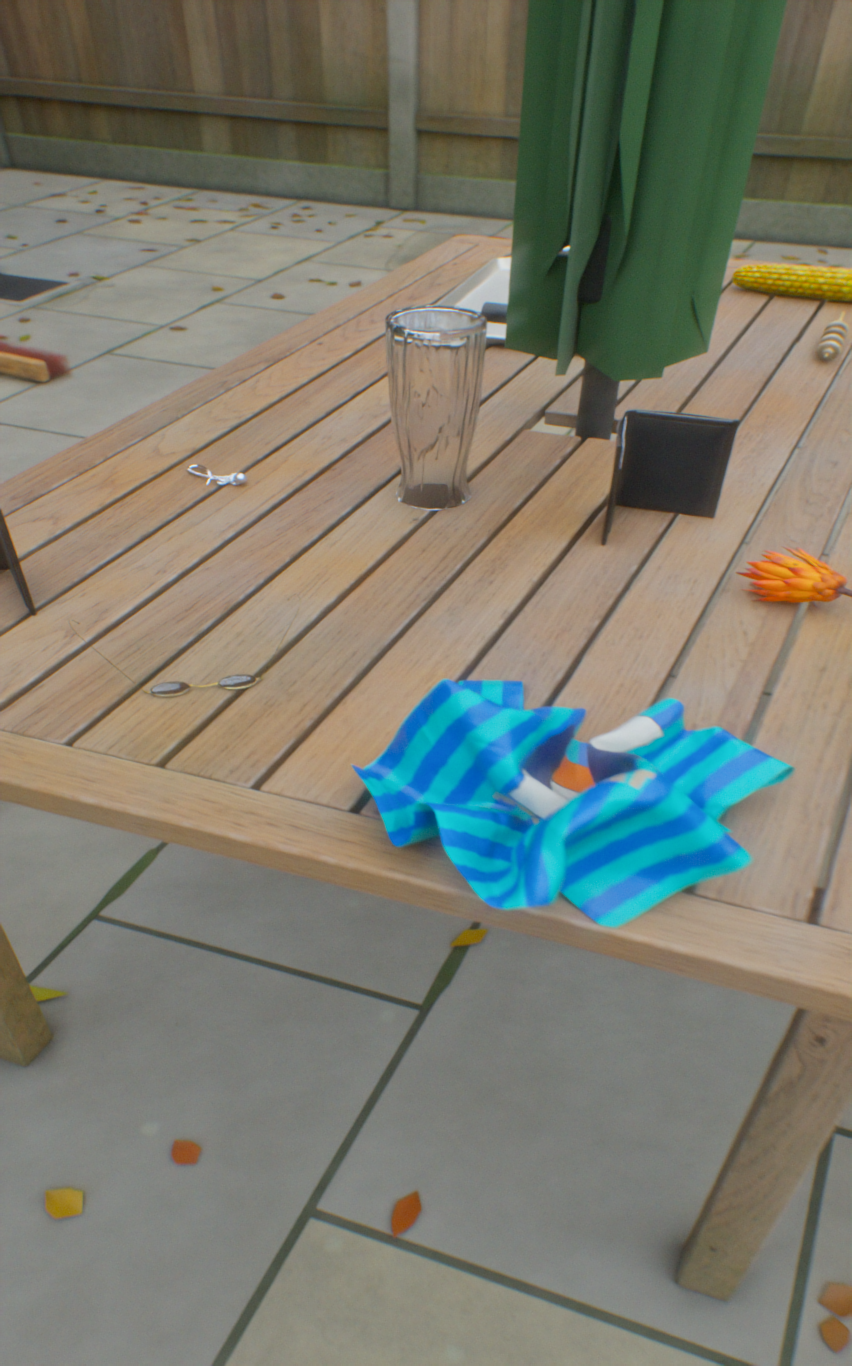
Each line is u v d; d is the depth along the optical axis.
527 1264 1.164
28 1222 1.196
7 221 4.586
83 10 4.797
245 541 1.027
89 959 1.477
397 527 1.052
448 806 0.661
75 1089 1.322
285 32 4.587
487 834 0.671
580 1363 1.092
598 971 1.468
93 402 3.063
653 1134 1.282
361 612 0.928
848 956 0.631
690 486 1.053
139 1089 1.322
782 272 1.622
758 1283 1.153
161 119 4.998
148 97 4.914
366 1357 1.094
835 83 4.094
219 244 4.379
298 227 4.606
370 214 4.796
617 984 1.452
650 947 0.640
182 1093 1.317
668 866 0.648
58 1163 1.248
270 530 1.045
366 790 0.746
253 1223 1.195
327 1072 1.341
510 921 0.669
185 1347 1.100
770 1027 1.402
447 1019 1.404
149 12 4.707
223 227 4.586
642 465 1.052
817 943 0.639
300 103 4.733
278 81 4.725
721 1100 1.318
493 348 1.463
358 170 4.840
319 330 1.512
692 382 1.367
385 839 0.703
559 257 1.134
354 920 1.535
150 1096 1.314
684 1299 1.139
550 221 1.103
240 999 1.426
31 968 1.466
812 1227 1.201
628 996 1.436
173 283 3.960
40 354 3.209
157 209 4.800
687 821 0.624
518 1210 1.209
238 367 1.393
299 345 1.462
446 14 4.352
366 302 1.613
